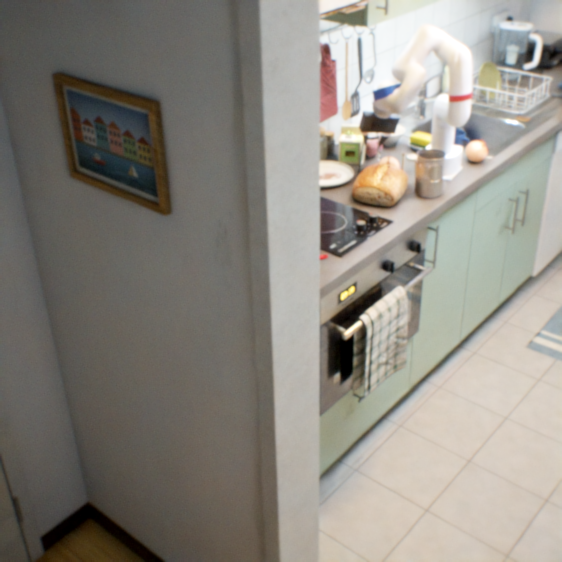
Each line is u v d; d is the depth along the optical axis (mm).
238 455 1902
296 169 1465
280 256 1517
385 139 2785
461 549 2541
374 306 2424
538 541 2560
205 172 1539
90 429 2418
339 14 2528
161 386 2011
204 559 2267
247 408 1790
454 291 3073
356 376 2529
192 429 1998
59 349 2325
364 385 2721
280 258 1519
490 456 2892
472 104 3476
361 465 2870
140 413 2151
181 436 2051
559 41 3877
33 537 2502
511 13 3899
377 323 2414
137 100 1554
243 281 1604
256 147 1387
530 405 3126
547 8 4071
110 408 2263
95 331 2126
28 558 2515
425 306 2905
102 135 1703
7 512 2380
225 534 2117
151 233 1752
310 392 1783
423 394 3200
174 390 1976
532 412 3090
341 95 3046
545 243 3715
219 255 1621
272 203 1442
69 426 2494
